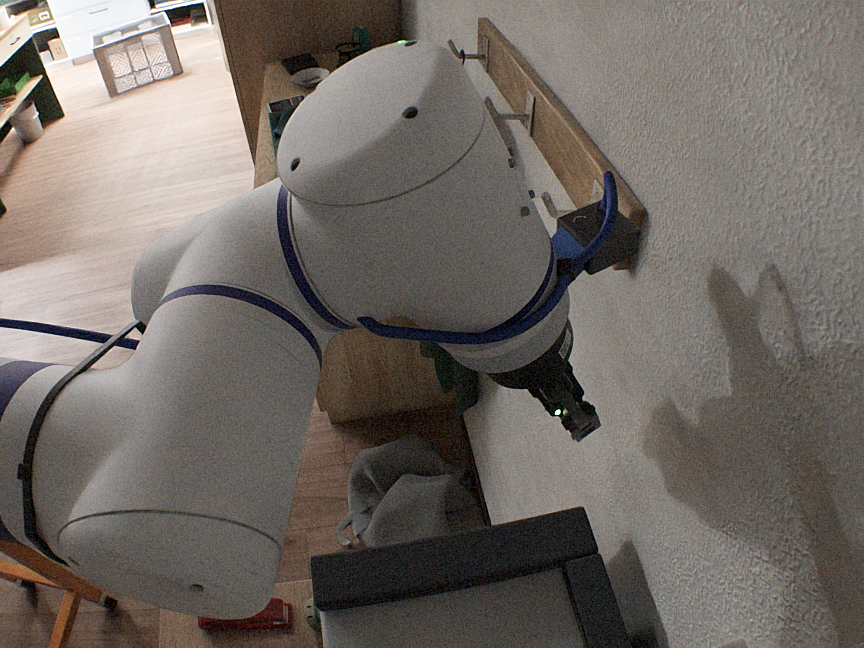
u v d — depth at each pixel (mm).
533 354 343
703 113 334
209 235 300
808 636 278
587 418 392
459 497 1520
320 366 303
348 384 1603
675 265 409
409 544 553
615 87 447
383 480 1551
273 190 293
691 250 383
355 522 1513
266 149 1236
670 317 429
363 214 231
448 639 512
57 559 222
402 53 240
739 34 279
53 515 206
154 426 215
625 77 426
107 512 190
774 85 262
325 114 244
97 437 212
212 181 2709
